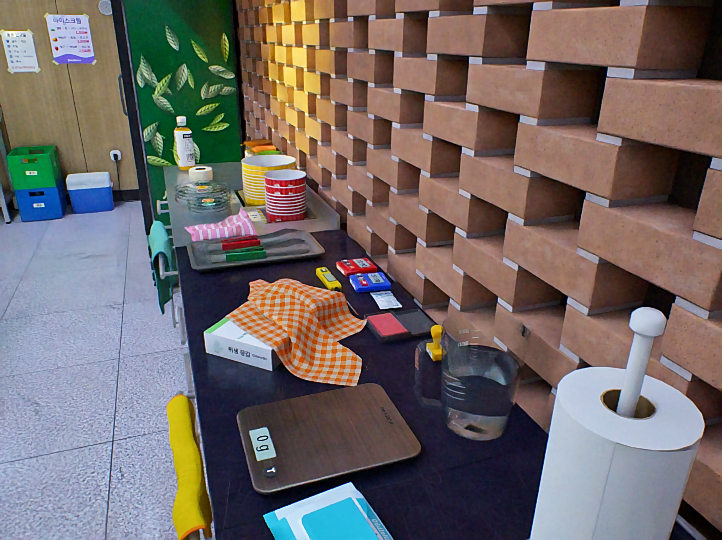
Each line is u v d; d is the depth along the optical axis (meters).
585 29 0.615
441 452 0.734
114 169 4.914
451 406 0.751
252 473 0.671
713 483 0.534
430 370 0.913
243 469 0.702
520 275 0.805
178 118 2.150
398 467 0.708
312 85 1.691
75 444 2.055
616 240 0.611
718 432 0.580
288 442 0.723
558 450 0.457
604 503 0.429
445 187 0.972
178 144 2.172
